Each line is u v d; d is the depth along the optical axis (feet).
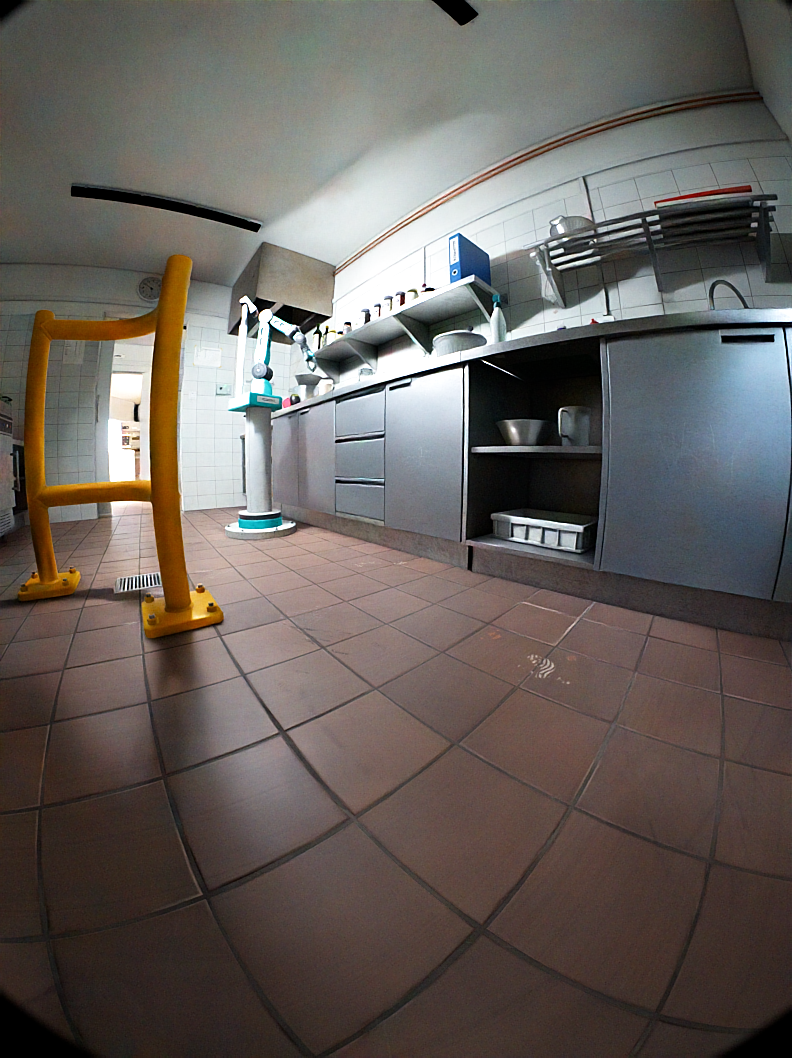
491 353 3.615
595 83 2.337
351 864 0.814
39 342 2.265
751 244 2.280
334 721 1.645
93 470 7.637
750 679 1.496
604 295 4.044
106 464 8.198
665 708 1.500
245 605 3.146
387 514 5.340
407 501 4.974
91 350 7.006
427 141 4.379
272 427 8.723
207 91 2.461
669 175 2.741
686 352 2.182
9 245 3.643
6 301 4.579
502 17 1.501
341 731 1.569
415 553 5.277
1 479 3.907
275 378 11.672
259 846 0.832
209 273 8.659
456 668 2.213
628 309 3.863
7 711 0.966
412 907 0.647
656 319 2.269
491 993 0.315
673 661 1.962
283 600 3.345
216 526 7.371
